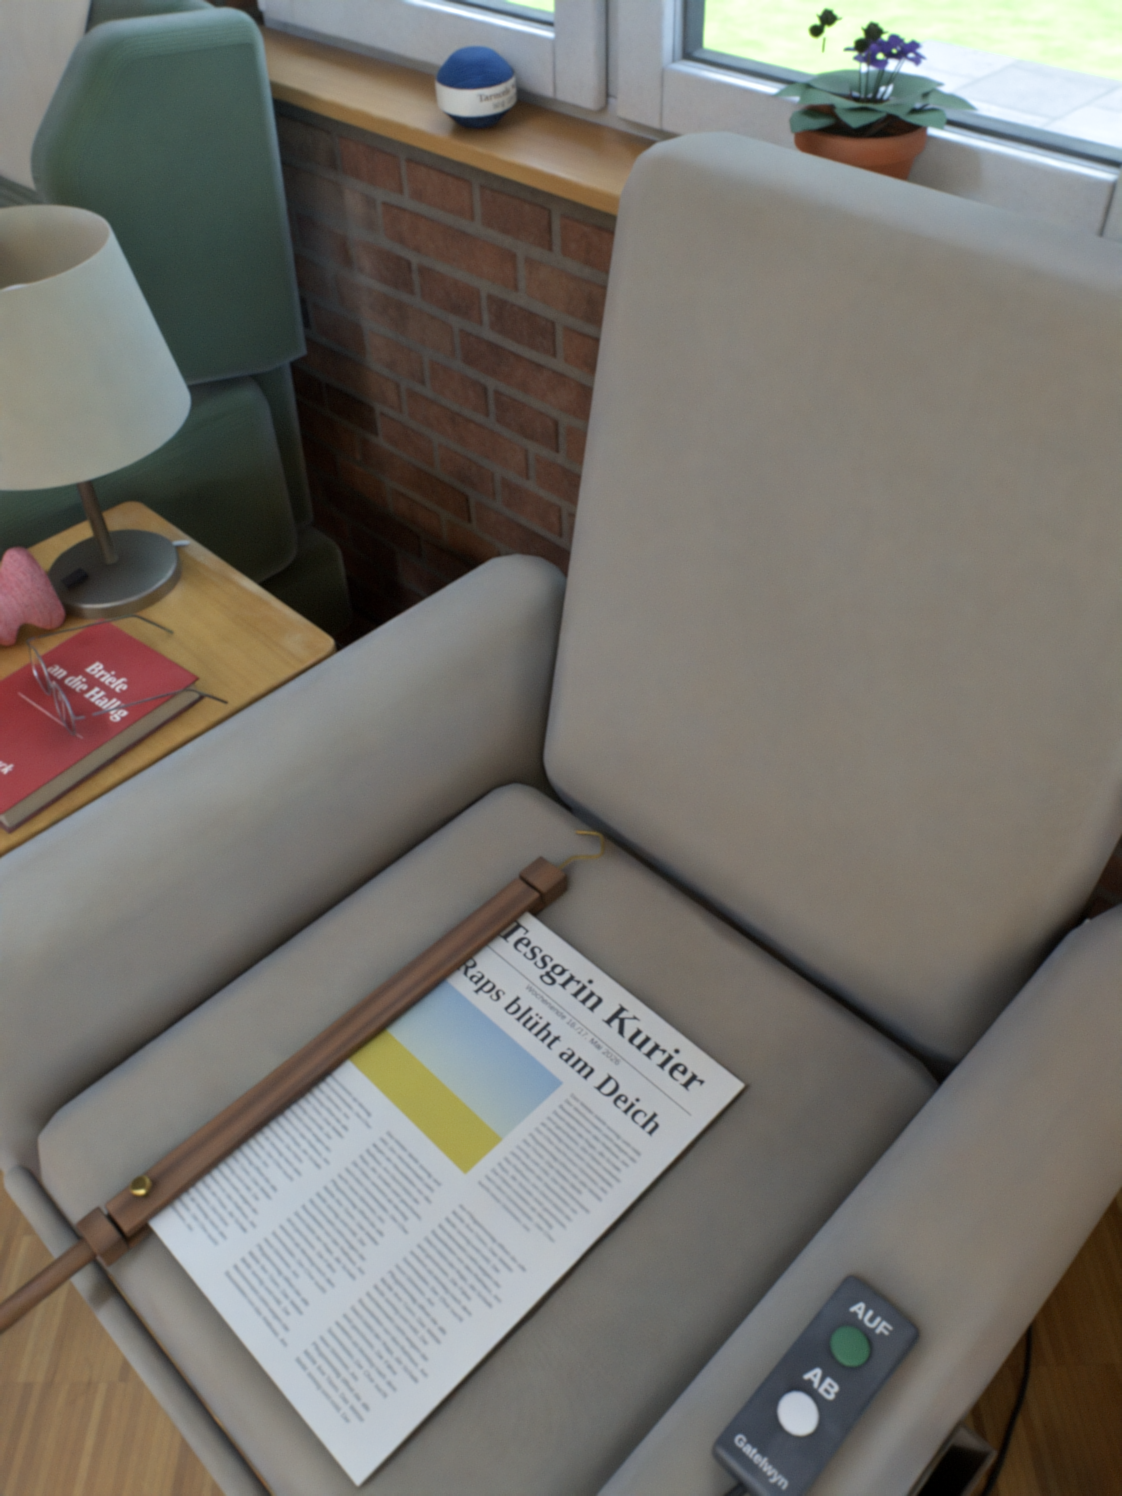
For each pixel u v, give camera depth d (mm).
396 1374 836
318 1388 830
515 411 1513
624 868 1164
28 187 1632
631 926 1112
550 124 1319
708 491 987
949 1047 1032
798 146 1018
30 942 940
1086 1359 1273
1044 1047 835
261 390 1566
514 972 1066
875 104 1049
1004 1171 770
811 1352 680
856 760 980
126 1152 969
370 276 1580
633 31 1202
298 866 1111
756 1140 960
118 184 1291
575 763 1230
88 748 1104
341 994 1069
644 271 953
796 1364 676
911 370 828
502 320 1440
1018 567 825
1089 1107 804
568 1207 916
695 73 1181
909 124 1036
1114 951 890
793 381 895
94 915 970
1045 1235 754
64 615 1264
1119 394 739
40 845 999
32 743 1111
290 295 1515
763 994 1056
